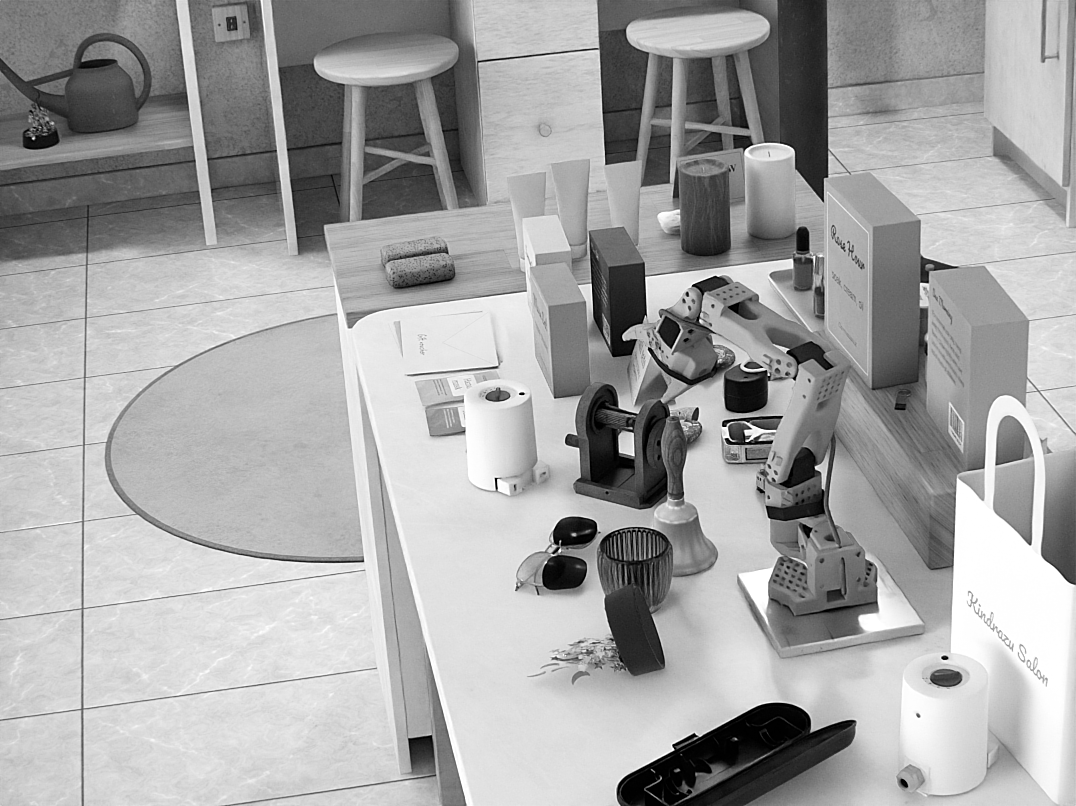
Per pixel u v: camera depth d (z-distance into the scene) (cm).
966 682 187.4
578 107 500.6
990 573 191.5
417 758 326.5
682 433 221.1
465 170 540.6
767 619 214.2
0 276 501.5
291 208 497.0
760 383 255.0
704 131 502.8
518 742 200.3
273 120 490.8
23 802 320.8
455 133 548.7
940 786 188.7
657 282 290.7
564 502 239.5
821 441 215.6
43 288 493.6
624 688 207.1
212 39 527.7
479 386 243.0
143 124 510.6
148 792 321.9
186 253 507.0
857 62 561.0
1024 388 219.0
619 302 268.1
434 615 220.4
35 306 484.8
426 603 222.5
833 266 245.7
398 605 310.8
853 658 209.4
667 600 220.6
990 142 543.7
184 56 490.2
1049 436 405.2
